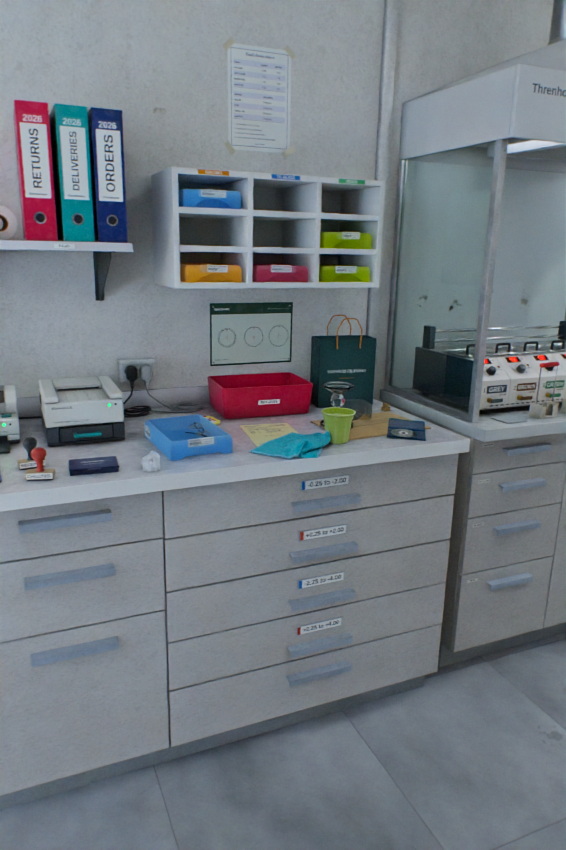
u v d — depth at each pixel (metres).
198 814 1.655
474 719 2.010
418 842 1.590
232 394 1.951
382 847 1.575
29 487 1.398
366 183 1.936
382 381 2.449
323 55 2.049
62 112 1.545
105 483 1.439
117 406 1.713
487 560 2.125
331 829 1.620
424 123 2.091
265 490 1.652
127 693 1.643
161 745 1.725
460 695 2.117
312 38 2.023
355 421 1.970
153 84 1.877
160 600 1.613
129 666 1.626
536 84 1.735
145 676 1.652
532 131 1.768
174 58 1.881
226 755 1.848
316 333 2.288
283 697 1.849
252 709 1.815
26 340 1.916
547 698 2.112
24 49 1.731
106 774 1.755
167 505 1.556
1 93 1.736
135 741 1.689
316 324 2.279
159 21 1.842
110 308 1.988
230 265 1.845
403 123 2.196
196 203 1.758
